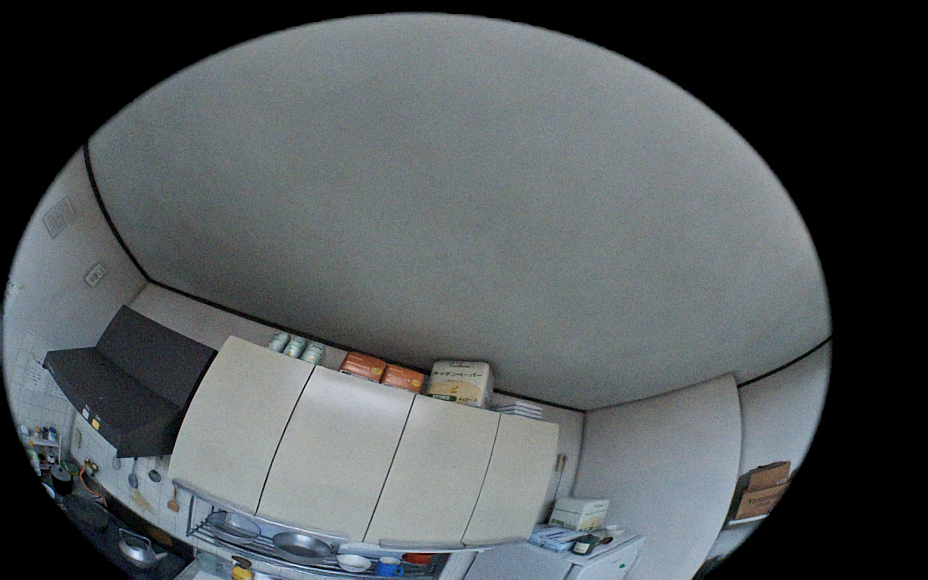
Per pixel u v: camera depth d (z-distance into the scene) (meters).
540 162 0.223
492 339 0.738
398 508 0.520
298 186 0.336
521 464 0.686
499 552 0.600
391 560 0.514
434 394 0.873
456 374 0.895
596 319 0.517
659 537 0.294
